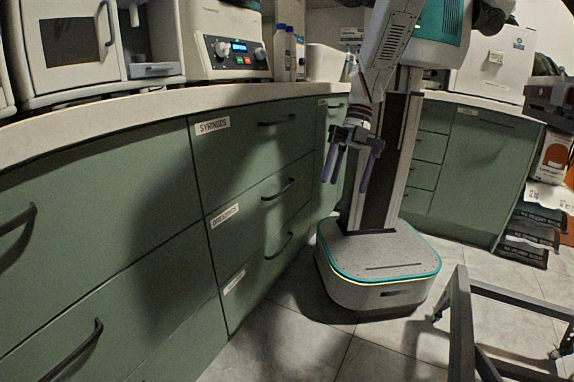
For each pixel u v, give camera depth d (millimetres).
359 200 1036
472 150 1174
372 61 450
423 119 1242
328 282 1028
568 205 964
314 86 846
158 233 466
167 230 484
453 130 1183
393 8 337
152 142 401
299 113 844
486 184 1209
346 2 537
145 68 376
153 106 361
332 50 965
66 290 329
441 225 1521
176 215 494
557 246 1096
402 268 919
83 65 291
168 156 438
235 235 702
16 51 211
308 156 1016
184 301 583
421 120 1251
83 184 319
